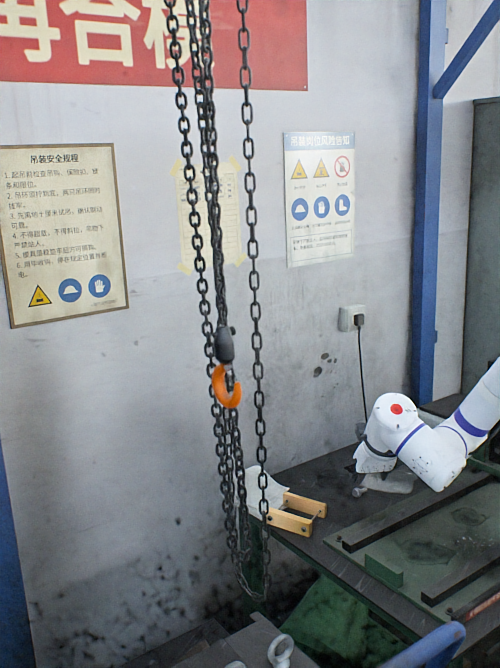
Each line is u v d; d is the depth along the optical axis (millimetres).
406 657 898
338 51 1993
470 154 2456
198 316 1881
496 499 1711
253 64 1820
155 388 1843
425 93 2166
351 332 2265
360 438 1657
